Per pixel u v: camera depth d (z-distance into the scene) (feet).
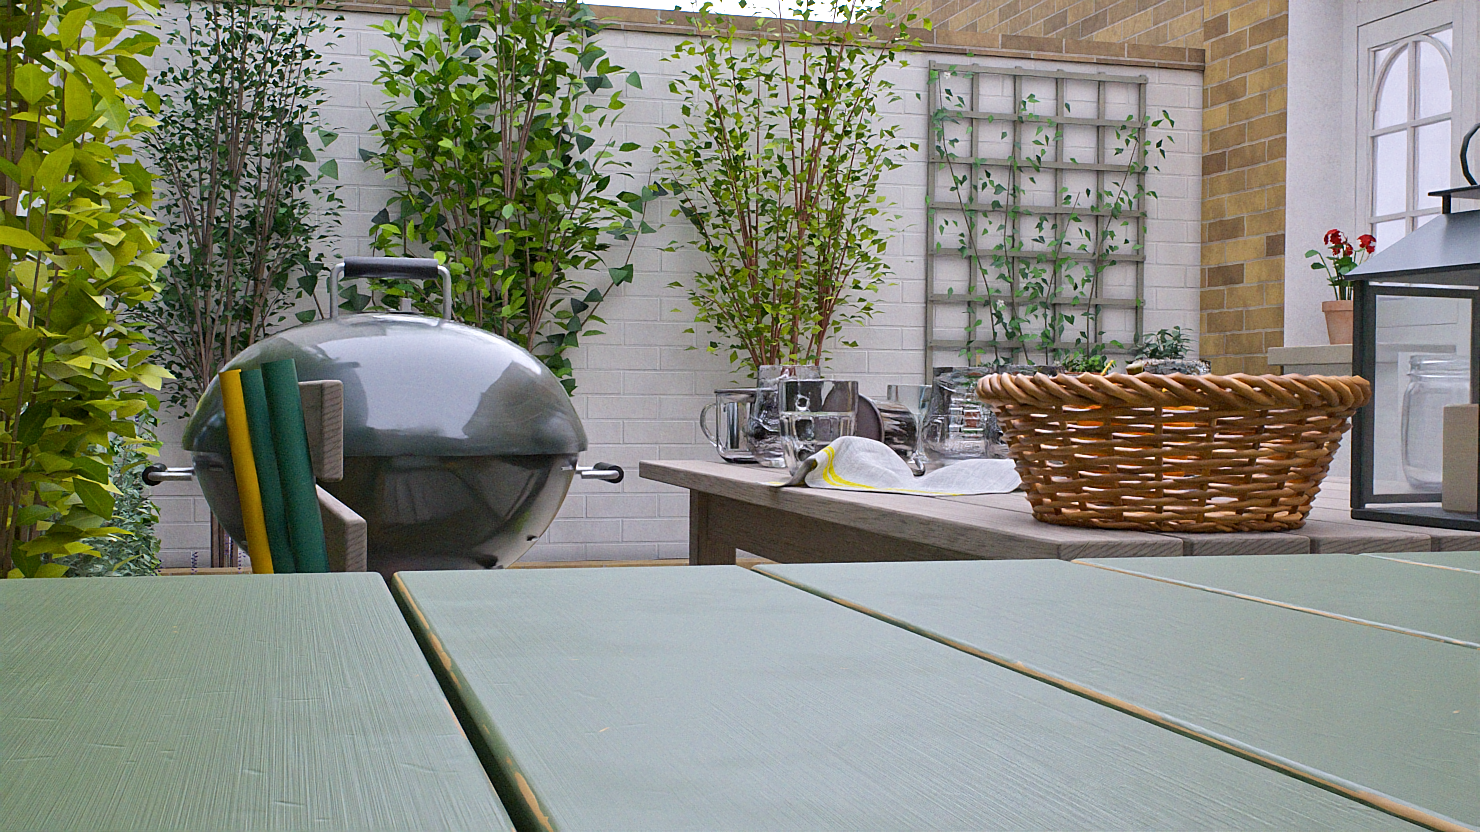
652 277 16.539
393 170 15.840
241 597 1.690
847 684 1.211
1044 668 1.291
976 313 17.487
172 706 1.102
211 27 14.123
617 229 16.207
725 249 15.974
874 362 17.188
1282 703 1.151
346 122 15.716
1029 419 3.529
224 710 1.089
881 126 17.165
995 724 1.067
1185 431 3.320
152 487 15.302
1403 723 1.083
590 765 0.938
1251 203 17.239
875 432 5.736
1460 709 1.135
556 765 0.937
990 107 17.490
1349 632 1.510
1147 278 18.021
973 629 1.506
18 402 5.042
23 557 5.432
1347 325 15.797
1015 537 3.387
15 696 1.132
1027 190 17.621
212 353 14.781
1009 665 1.332
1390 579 1.967
